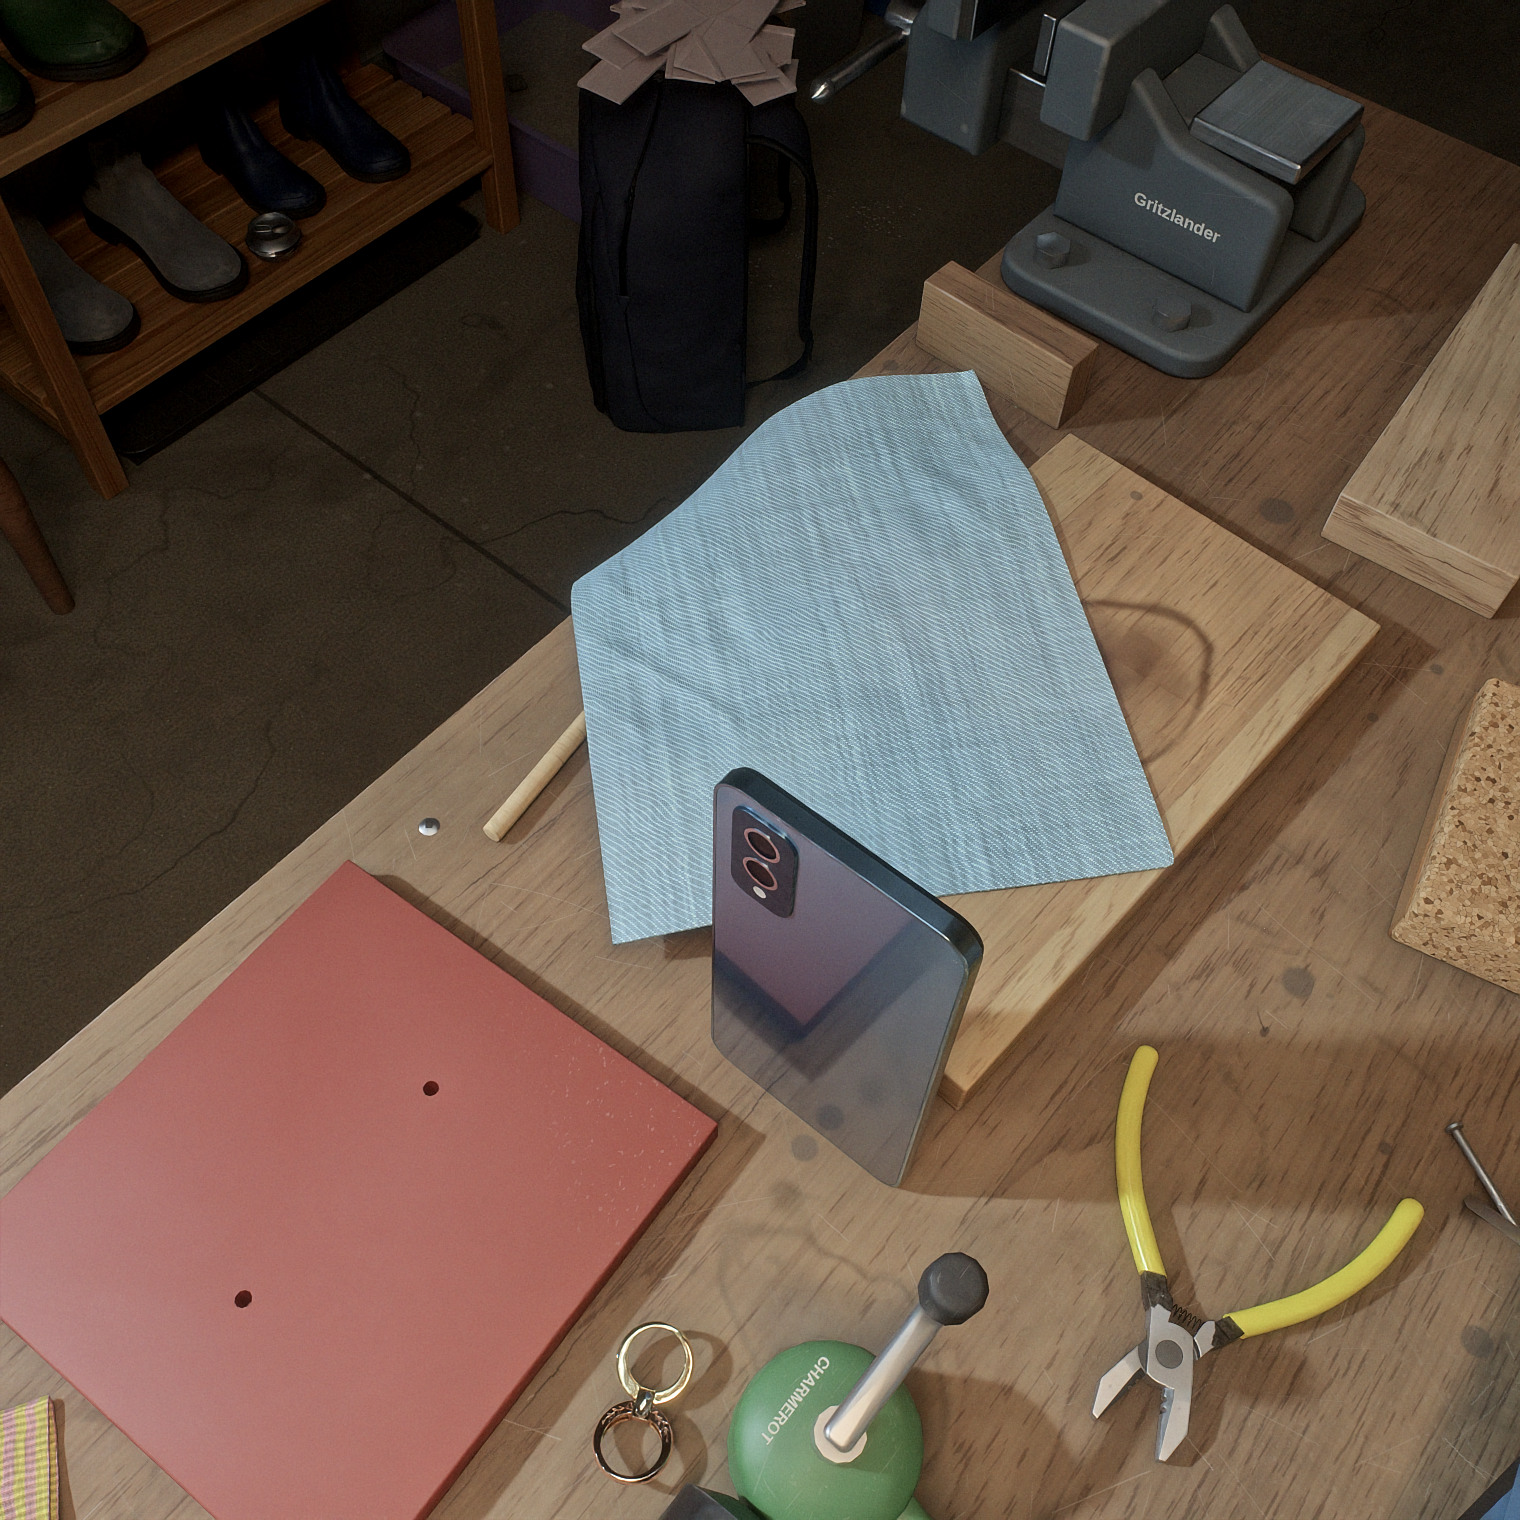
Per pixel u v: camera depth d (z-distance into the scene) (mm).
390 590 1765
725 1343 453
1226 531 614
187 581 1764
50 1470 427
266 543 1799
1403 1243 468
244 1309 443
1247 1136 493
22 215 1745
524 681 586
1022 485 622
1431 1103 501
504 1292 447
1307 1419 446
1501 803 533
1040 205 2195
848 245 2133
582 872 540
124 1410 427
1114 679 570
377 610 1748
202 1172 465
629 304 1727
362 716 1665
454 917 529
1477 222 760
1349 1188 484
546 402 1943
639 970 519
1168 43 664
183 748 1636
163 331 1808
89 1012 1465
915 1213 476
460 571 1784
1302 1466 438
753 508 629
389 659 1709
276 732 1650
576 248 2113
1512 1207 482
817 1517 395
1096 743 552
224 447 1884
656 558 616
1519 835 526
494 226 2123
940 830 529
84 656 1700
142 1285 446
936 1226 474
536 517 1834
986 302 661
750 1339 454
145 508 1824
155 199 1822
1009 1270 467
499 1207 461
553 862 542
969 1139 490
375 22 2179
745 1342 453
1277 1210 480
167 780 1613
